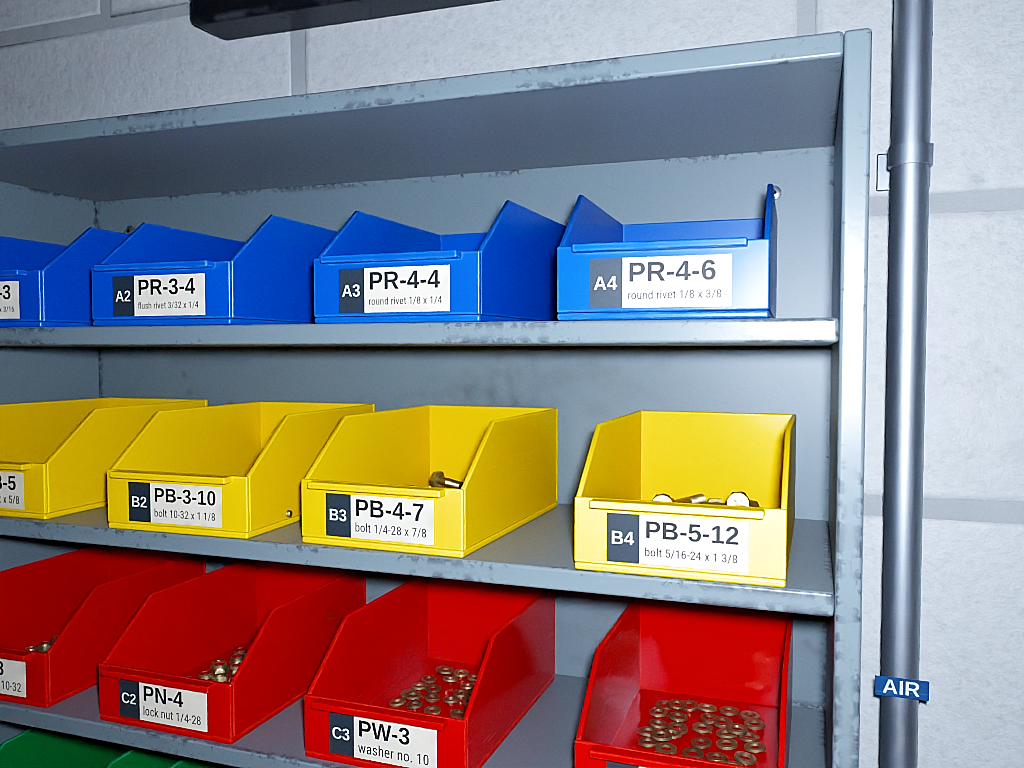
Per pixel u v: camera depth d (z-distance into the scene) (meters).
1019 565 0.537
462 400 0.653
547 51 0.627
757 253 0.403
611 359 0.613
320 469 0.511
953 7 0.537
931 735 0.558
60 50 0.781
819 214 0.562
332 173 0.642
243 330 0.501
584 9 0.616
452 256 0.448
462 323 0.454
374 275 0.474
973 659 0.548
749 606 0.410
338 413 0.608
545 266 0.551
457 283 0.456
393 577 0.679
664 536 0.422
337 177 0.656
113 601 0.626
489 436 0.493
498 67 0.640
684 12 0.593
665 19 0.597
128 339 0.530
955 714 0.553
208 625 0.648
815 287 0.565
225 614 0.666
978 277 0.539
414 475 0.624
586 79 0.426
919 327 0.502
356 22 0.679
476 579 0.457
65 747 0.700
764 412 0.579
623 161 0.601
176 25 0.737
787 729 0.461
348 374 0.686
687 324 0.414
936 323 0.548
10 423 0.655
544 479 0.586
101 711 0.553
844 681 0.396
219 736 0.522
